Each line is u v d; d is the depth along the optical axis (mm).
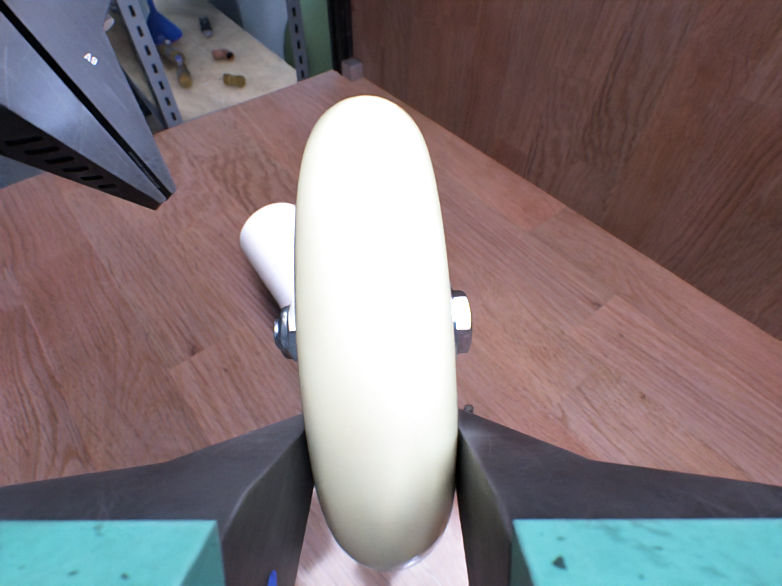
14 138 113
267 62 1301
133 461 396
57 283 518
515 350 472
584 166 561
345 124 88
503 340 479
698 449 411
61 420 418
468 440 78
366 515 79
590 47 483
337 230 75
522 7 519
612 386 448
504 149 648
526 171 637
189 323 487
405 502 77
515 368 459
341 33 770
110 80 120
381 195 76
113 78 121
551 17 499
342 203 76
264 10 1605
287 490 74
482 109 643
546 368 460
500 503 52
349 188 77
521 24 531
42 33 109
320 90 792
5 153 121
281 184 632
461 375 453
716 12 386
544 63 533
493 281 529
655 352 473
